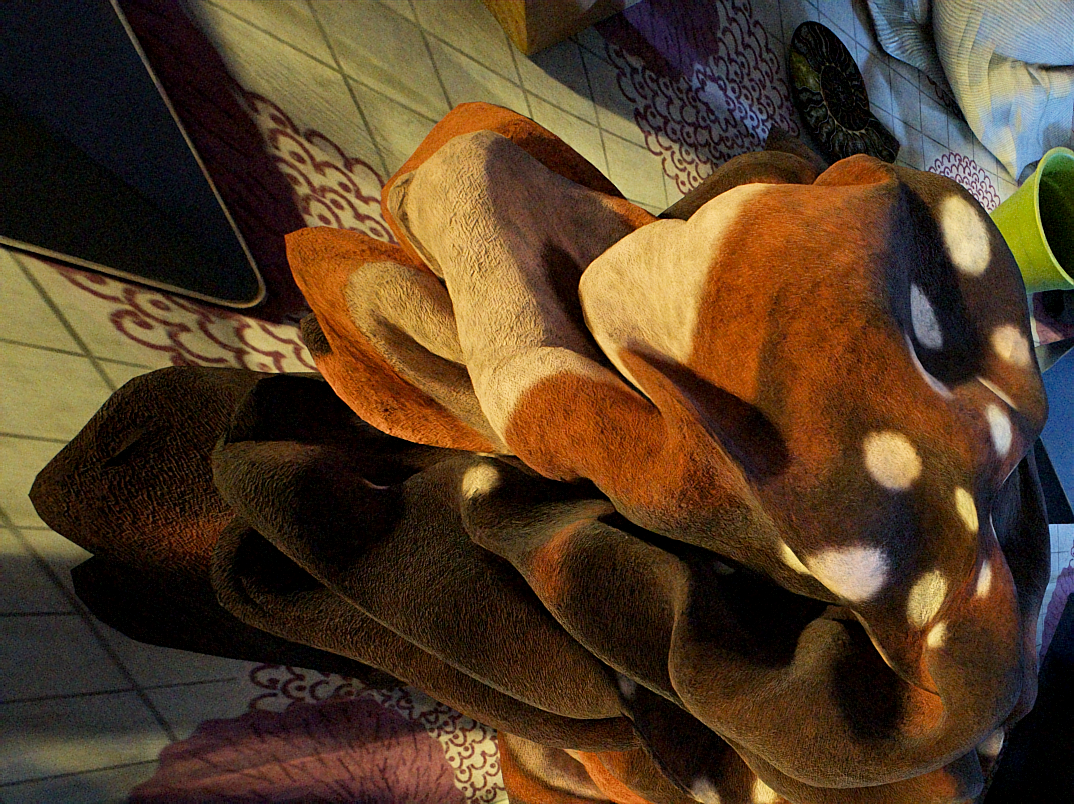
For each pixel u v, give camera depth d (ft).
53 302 0.669
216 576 0.619
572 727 0.870
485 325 0.639
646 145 1.000
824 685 0.876
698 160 1.065
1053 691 1.681
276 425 0.668
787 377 0.762
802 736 0.837
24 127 0.641
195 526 0.665
